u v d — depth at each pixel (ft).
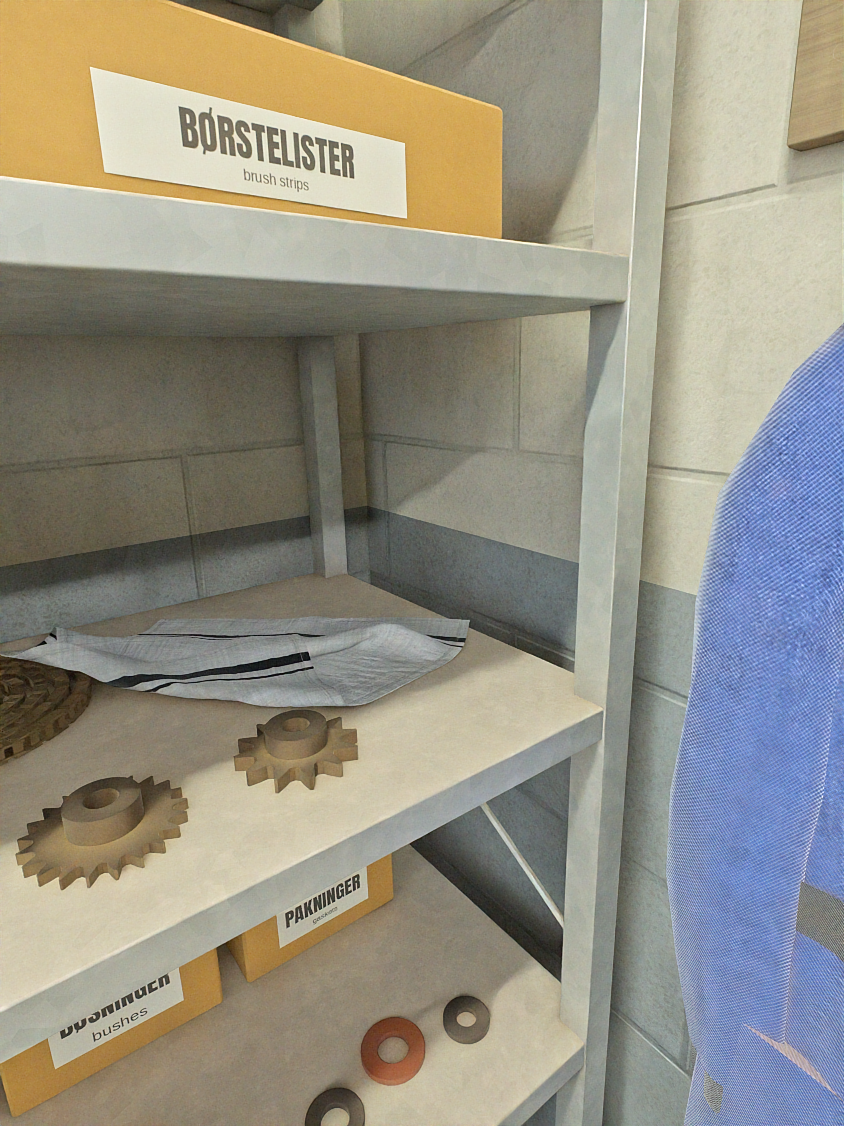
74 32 0.951
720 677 1.445
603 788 1.837
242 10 2.374
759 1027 1.579
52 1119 1.919
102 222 0.843
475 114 1.436
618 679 1.770
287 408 2.791
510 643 2.496
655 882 2.147
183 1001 2.163
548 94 1.913
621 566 1.672
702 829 1.548
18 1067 1.891
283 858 1.255
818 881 1.410
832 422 1.183
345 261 1.055
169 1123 1.901
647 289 1.511
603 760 1.810
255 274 0.974
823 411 1.188
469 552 2.590
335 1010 2.224
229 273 0.951
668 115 1.434
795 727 1.341
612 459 1.597
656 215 1.477
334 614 2.493
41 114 0.945
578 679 1.822
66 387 2.283
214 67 1.080
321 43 2.566
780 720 1.344
